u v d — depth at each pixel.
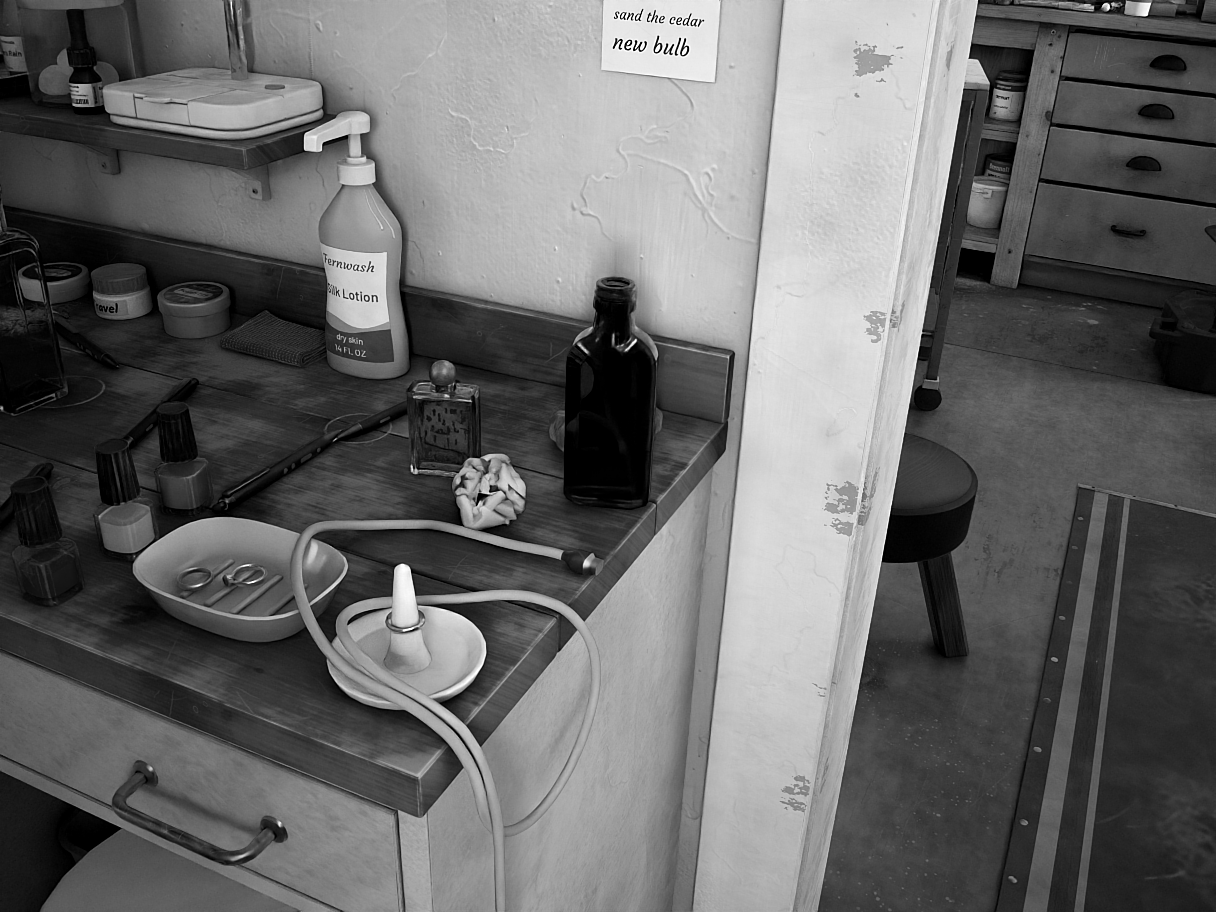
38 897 1.330
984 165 4.100
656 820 1.052
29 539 0.653
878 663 2.025
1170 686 1.985
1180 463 2.757
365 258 0.920
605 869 0.934
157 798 0.710
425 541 0.748
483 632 0.664
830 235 0.809
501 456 0.777
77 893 0.971
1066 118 3.572
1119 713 1.917
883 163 0.773
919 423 2.902
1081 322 3.601
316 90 0.926
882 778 1.770
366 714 0.597
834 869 1.605
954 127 0.880
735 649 1.001
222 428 0.881
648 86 0.841
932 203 0.863
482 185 0.936
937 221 0.910
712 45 0.806
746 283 0.874
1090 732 1.872
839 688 1.015
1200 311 3.309
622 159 0.874
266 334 1.023
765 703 1.012
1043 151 3.642
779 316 0.852
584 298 0.940
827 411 0.868
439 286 0.997
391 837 0.622
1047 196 3.694
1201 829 1.685
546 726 0.732
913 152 0.765
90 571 0.703
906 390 0.968
